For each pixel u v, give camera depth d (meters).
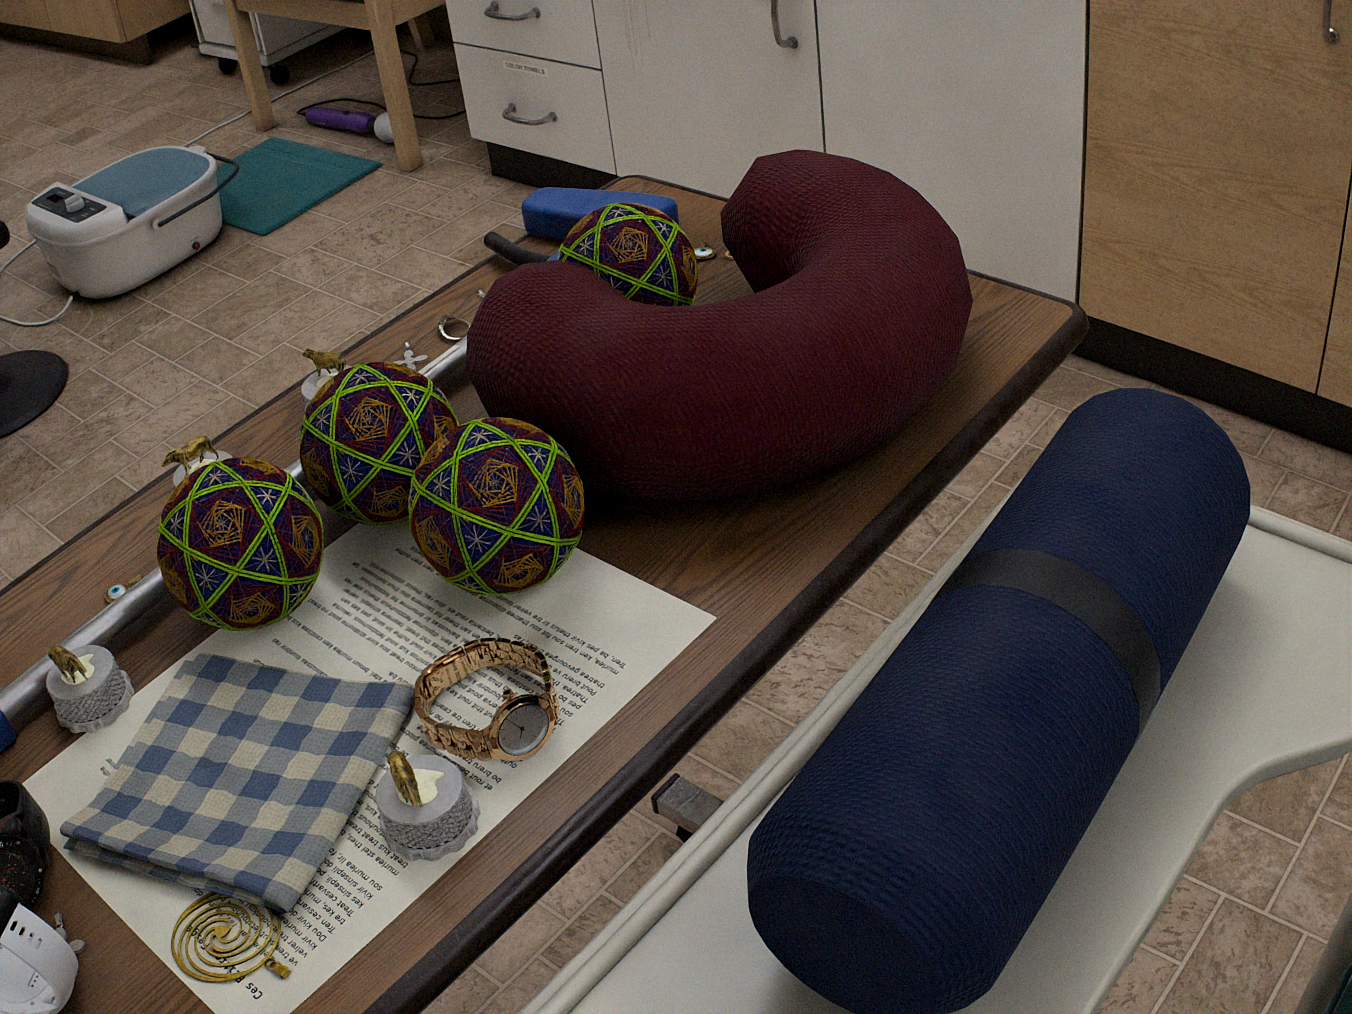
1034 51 1.801
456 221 2.670
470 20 2.529
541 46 2.445
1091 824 0.565
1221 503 0.592
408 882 0.562
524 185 2.760
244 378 2.314
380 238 2.655
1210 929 1.298
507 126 2.635
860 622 1.707
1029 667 0.503
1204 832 0.556
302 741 0.625
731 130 2.263
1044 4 1.747
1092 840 0.559
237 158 3.060
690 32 2.196
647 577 0.695
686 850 0.585
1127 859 0.548
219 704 0.648
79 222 2.483
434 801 0.567
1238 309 1.808
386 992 0.520
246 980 0.528
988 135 1.934
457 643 0.672
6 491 2.140
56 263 2.587
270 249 2.684
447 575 0.664
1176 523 0.568
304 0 2.798
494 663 0.655
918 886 0.443
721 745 1.579
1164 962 1.278
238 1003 0.519
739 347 0.676
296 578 0.663
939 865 0.446
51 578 0.746
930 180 2.051
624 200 0.959
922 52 1.926
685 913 0.559
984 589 0.540
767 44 2.107
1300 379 1.796
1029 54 1.809
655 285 0.810
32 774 0.627
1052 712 0.494
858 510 0.717
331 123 3.103
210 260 2.685
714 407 0.671
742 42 2.137
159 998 0.523
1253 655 0.626
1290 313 1.752
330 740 0.623
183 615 0.709
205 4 3.389
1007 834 0.462
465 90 2.657
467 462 0.646
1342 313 1.694
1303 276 1.707
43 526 2.051
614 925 0.558
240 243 2.726
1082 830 0.501
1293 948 1.261
